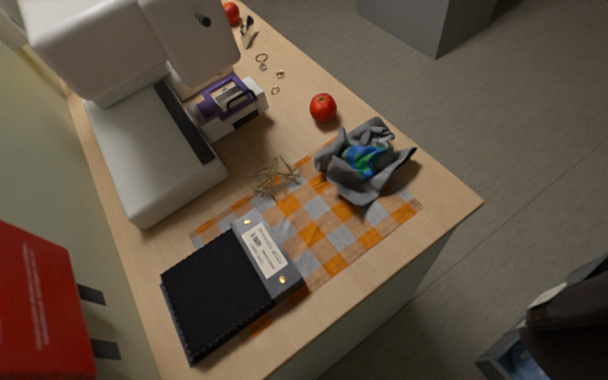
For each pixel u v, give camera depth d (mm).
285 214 602
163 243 614
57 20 415
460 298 1302
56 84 913
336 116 709
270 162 672
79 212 577
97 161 758
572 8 2069
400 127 1798
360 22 2355
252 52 879
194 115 638
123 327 484
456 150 1662
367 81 2028
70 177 630
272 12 2613
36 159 553
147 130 696
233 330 495
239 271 517
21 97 650
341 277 526
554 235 1368
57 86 910
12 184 450
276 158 668
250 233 548
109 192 702
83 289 414
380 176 570
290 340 490
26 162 518
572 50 1885
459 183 578
